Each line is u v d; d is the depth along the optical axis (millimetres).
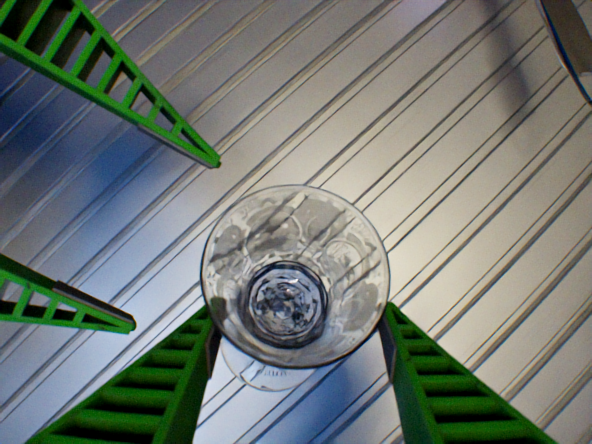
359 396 341
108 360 353
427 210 371
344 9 388
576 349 338
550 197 356
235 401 344
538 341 340
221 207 379
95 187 374
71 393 350
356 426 337
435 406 102
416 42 381
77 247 367
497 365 339
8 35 135
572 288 345
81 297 150
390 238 369
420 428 99
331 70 380
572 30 274
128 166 376
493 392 106
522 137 365
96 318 156
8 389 352
